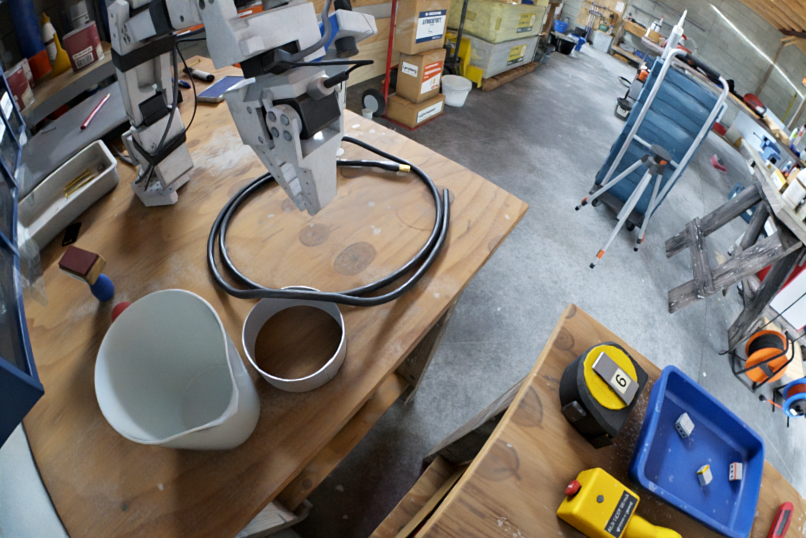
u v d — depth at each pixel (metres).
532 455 0.234
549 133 2.271
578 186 1.907
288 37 0.147
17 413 0.063
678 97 1.095
